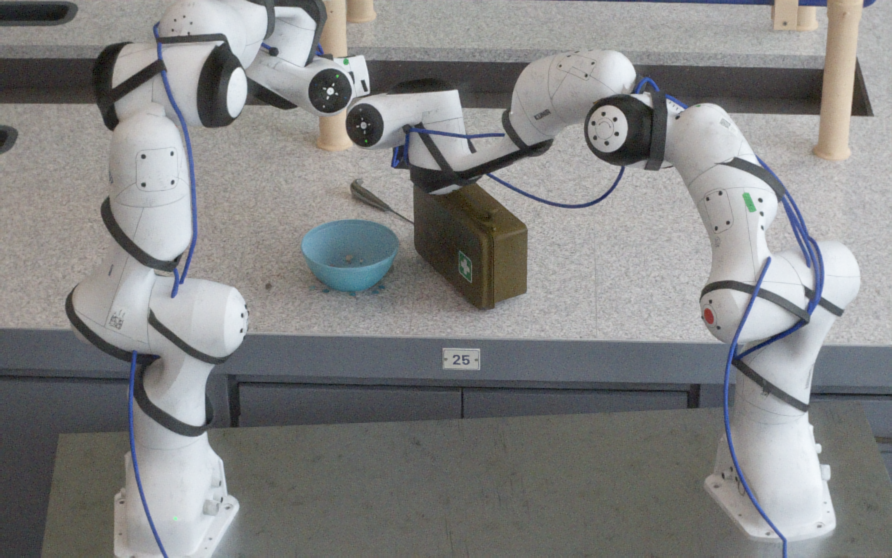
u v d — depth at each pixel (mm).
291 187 3831
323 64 3224
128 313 2915
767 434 3081
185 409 3000
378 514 3126
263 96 3237
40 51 4366
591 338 3406
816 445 3147
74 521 3109
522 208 3762
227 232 3695
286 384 3518
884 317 3453
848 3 3752
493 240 3392
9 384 3528
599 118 3064
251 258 3620
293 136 3999
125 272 2883
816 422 3318
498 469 3220
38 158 3933
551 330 3425
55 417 3559
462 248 3451
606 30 4396
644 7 4495
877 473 3202
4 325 3442
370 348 3428
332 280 3494
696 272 3575
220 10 2939
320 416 3533
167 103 2842
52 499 3154
